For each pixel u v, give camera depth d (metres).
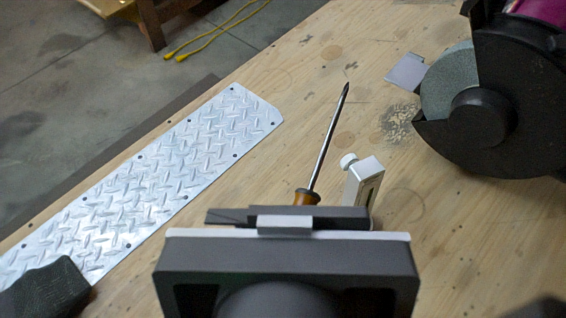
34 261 0.587
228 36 2.257
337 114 0.284
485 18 0.495
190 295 0.171
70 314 0.542
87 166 1.746
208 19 2.357
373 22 0.904
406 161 0.675
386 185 0.649
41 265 0.583
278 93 0.780
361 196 0.500
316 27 0.899
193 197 0.644
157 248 0.596
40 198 1.656
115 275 0.573
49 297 0.525
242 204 0.635
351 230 0.162
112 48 2.227
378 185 0.501
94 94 2.014
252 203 0.636
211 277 0.143
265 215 0.160
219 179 0.665
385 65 0.818
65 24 2.383
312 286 0.142
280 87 0.790
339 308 0.142
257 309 0.134
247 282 0.144
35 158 1.785
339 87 0.785
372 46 0.855
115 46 2.236
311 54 0.845
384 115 0.737
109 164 0.690
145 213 0.630
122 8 1.878
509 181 0.646
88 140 1.836
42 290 0.530
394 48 0.849
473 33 0.474
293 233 0.156
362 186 0.479
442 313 0.529
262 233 0.157
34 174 1.732
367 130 0.718
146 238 0.605
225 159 0.687
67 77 2.098
